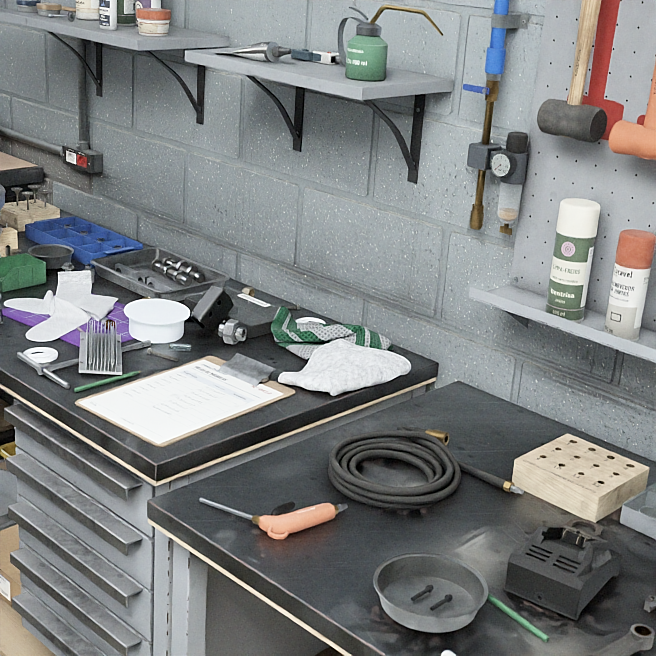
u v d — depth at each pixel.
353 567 1.527
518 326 2.049
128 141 2.796
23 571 2.161
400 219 2.200
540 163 1.917
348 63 1.941
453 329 2.167
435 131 2.092
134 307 2.225
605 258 1.864
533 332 2.028
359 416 2.091
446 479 1.715
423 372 2.169
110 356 2.082
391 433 1.854
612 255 1.854
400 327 2.262
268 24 2.351
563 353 1.990
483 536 1.626
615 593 1.509
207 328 2.290
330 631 1.415
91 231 2.846
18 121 3.154
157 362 2.105
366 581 1.497
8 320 2.259
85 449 1.944
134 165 2.800
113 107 2.811
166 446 1.785
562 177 1.891
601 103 1.809
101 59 2.800
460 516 1.676
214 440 1.816
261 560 1.528
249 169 2.495
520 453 1.888
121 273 2.580
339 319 2.386
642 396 1.893
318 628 1.431
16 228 2.845
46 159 3.090
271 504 1.673
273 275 2.509
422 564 1.491
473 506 1.707
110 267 2.588
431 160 2.114
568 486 1.701
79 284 2.486
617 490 1.707
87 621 2.017
